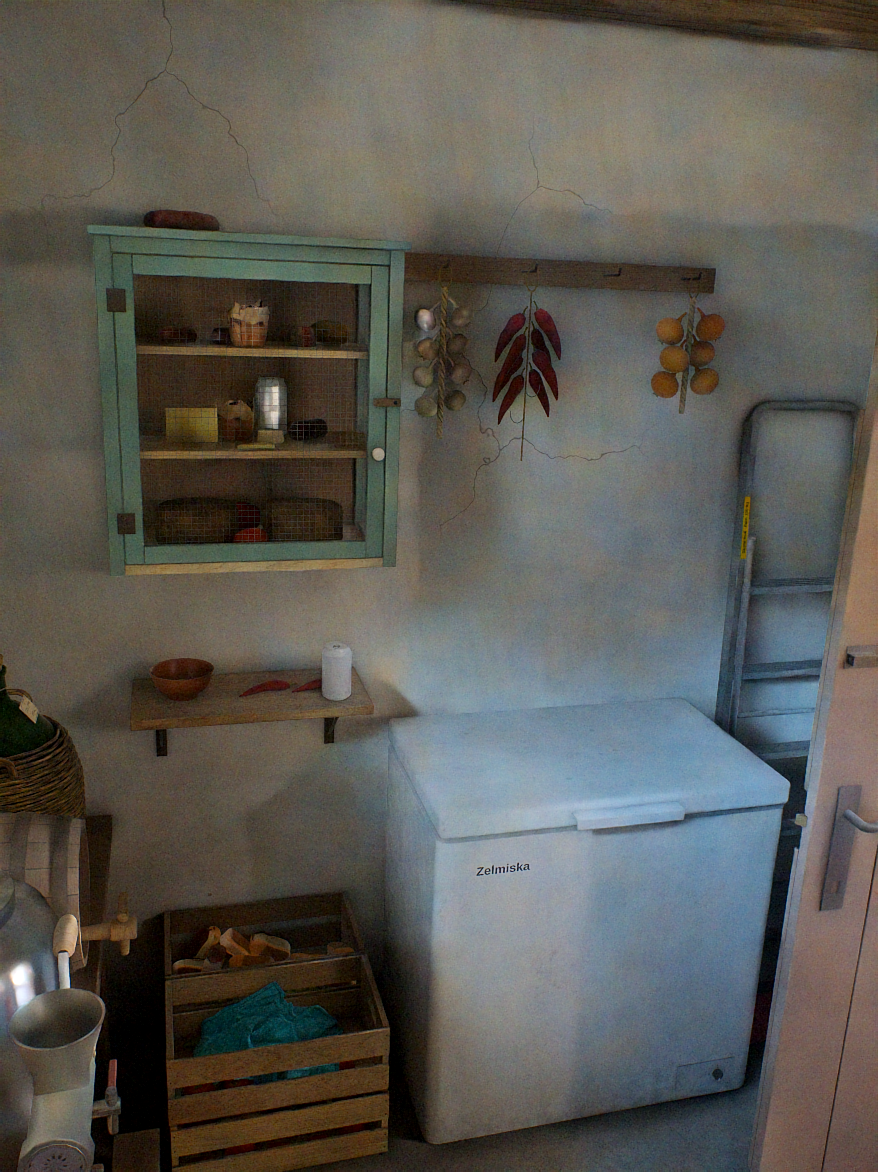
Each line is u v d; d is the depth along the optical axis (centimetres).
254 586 237.9
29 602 225.5
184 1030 233.0
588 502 254.5
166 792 246.1
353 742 255.5
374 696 253.6
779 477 266.9
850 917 178.3
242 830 254.1
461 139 222.9
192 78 206.0
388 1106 222.5
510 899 211.8
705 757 232.8
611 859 215.8
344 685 226.8
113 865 247.6
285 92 211.2
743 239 246.3
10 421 214.5
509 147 226.0
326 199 218.9
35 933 137.1
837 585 162.3
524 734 241.1
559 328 240.3
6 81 197.7
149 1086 243.0
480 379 238.7
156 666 227.0
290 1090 214.4
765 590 266.3
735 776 224.0
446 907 208.3
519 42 220.6
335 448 206.1
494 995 217.4
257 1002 234.2
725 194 242.1
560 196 231.9
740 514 261.6
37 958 135.2
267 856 257.8
